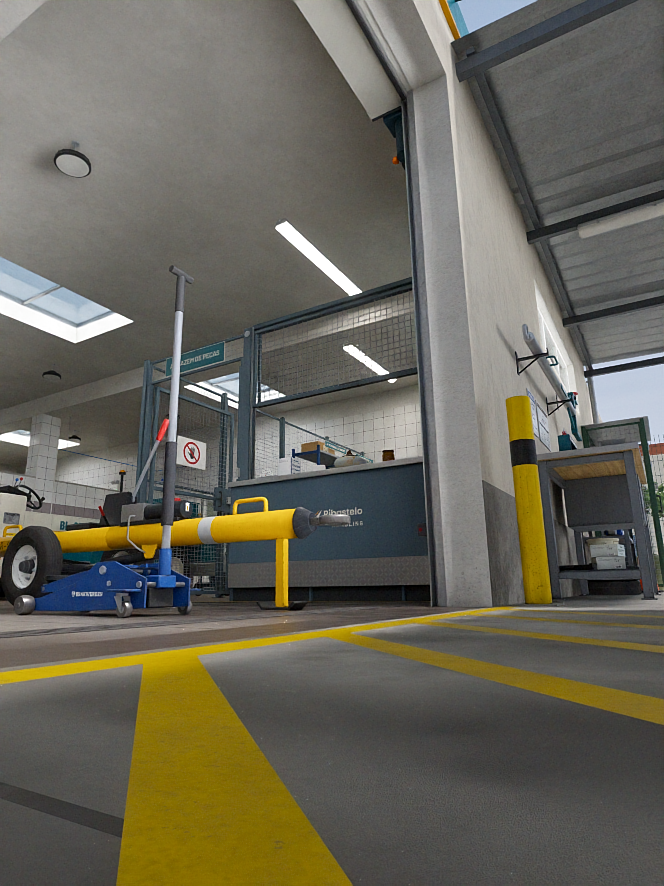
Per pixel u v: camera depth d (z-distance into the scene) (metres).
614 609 1.937
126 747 0.312
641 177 4.450
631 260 5.587
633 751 0.289
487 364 2.944
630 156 4.245
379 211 5.168
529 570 2.443
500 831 0.198
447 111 3.046
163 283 6.337
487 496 2.548
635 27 3.222
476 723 0.357
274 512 2.450
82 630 1.213
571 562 4.492
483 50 3.271
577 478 4.085
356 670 0.597
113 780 0.257
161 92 3.890
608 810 0.215
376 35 2.889
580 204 4.747
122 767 0.276
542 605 2.353
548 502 3.420
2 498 5.411
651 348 7.691
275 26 3.438
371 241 5.618
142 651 0.805
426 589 3.550
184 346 7.988
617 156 4.225
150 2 3.281
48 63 3.654
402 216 5.242
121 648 0.849
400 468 3.775
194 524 2.654
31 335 7.573
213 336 7.685
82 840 0.195
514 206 4.602
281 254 5.818
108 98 3.929
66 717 0.387
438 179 2.985
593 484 4.040
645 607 2.053
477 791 0.238
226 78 3.790
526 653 0.723
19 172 4.613
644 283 5.996
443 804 0.224
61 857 0.182
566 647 0.784
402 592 3.607
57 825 0.207
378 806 0.223
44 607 2.058
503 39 3.324
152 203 5.018
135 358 8.377
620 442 3.303
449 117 3.031
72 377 9.085
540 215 4.902
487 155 3.854
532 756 0.286
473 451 2.576
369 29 2.812
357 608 2.355
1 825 0.207
